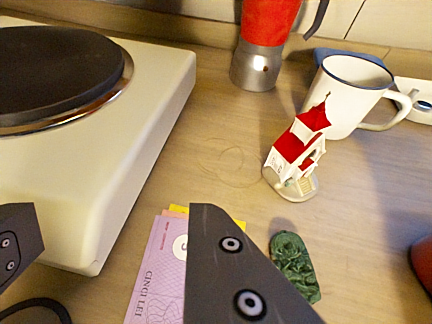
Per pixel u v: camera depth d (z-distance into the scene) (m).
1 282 0.080
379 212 0.229
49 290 0.165
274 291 0.056
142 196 0.222
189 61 0.278
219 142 0.280
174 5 0.446
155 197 0.222
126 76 0.232
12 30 0.259
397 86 0.365
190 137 0.282
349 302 0.174
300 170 0.219
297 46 0.426
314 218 0.219
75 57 0.230
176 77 0.249
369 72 0.280
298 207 0.226
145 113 0.202
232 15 0.435
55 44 0.246
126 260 0.182
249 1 0.282
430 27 0.386
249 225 0.210
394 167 0.273
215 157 0.263
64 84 0.197
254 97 0.352
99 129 0.184
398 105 0.356
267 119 0.318
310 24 0.417
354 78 0.295
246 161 0.262
